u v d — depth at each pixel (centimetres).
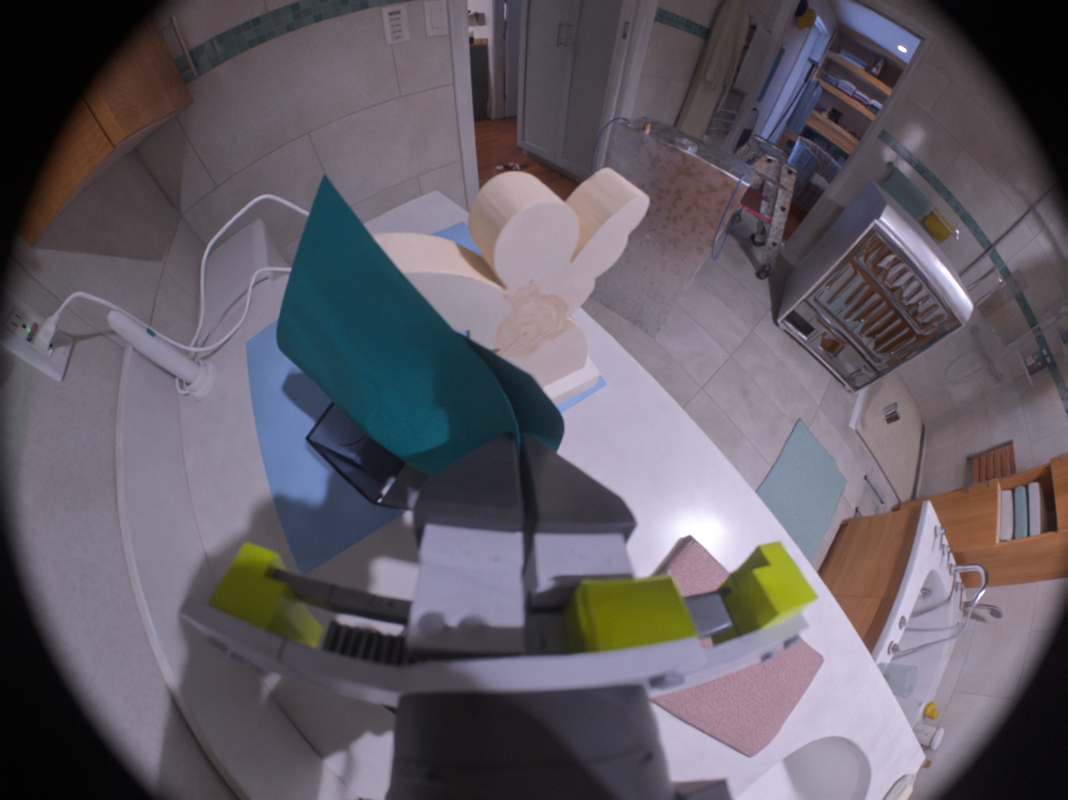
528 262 12.4
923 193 75.5
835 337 125.5
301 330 12.4
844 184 121.4
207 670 10.1
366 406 14.5
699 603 6.2
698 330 143.8
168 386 23.4
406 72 52.4
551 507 7.2
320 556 21.1
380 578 21.5
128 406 15.0
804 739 14.5
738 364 138.1
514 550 6.3
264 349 28.5
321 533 21.9
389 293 9.5
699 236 86.2
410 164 80.8
